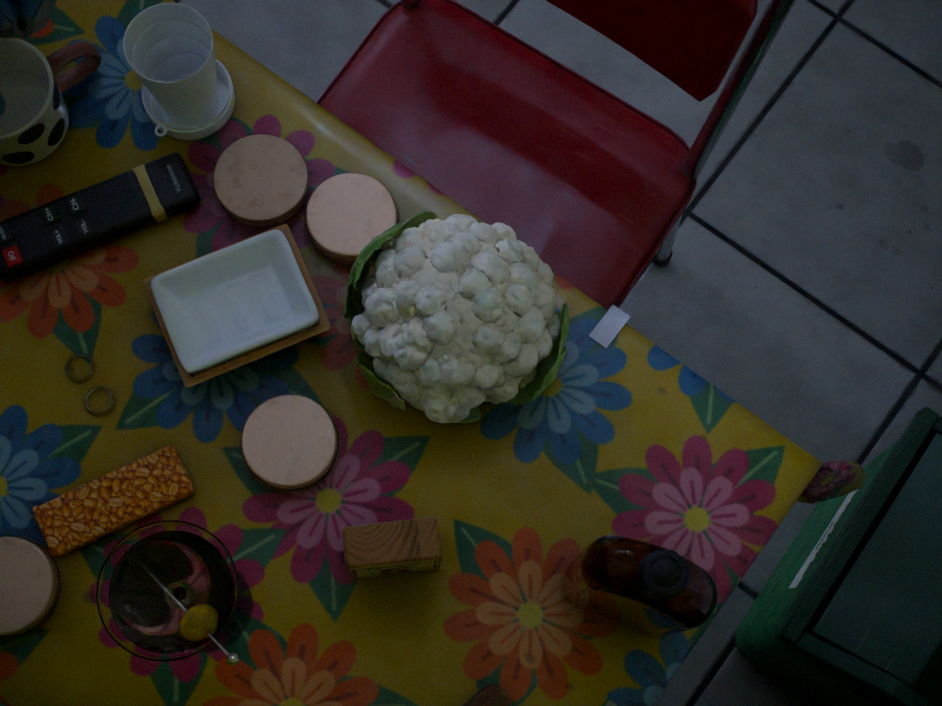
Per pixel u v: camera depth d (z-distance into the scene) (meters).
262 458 1.051
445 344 0.981
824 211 1.943
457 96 1.478
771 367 1.880
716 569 1.059
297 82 1.975
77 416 1.078
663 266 1.915
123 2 1.175
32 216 1.098
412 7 1.508
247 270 1.086
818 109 1.984
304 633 1.039
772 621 1.539
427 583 1.051
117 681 1.026
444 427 1.083
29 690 1.022
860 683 1.359
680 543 1.064
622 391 1.095
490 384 0.997
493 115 1.473
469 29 1.503
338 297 1.109
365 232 1.102
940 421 1.467
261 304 1.082
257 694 1.026
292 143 1.144
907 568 1.397
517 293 0.986
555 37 2.005
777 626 1.500
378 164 1.141
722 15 1.180
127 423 1.078
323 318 1.067
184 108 1.104
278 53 1.987
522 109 1.476
